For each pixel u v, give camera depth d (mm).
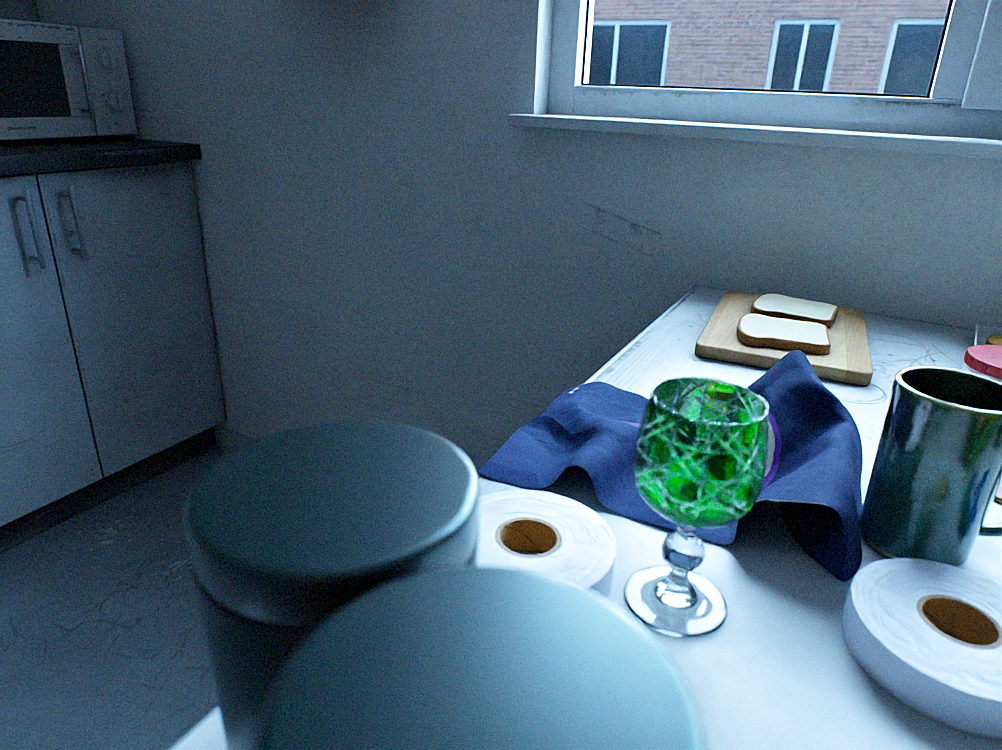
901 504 476
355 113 1474
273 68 1542
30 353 1504
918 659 370
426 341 1586
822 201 1094
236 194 1730
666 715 166
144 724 1185
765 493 493
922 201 1028
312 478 261
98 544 1641
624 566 477
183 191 1756
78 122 1651
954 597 417
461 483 261
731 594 453
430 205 1458
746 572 475
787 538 514
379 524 235
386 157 1473
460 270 1476
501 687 172
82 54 1584
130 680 1271
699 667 394
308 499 248
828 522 496
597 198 1275
